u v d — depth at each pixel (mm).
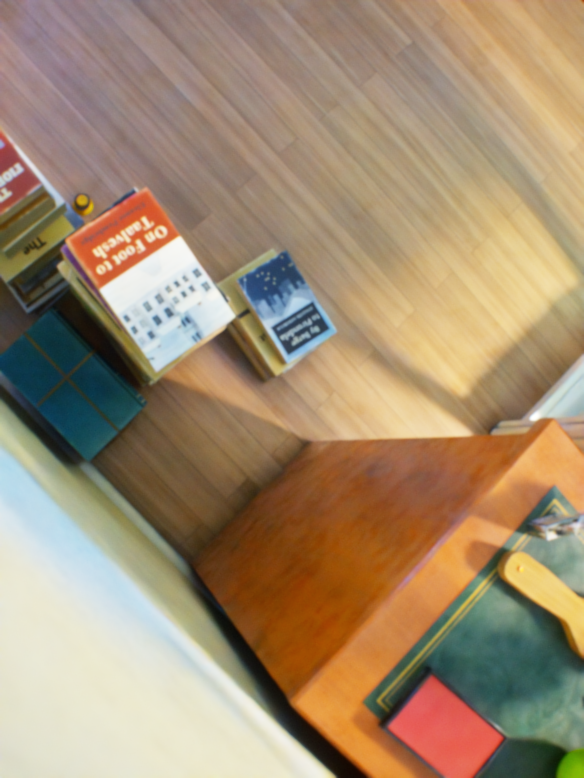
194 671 542
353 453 1267
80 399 1143
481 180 1775
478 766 694
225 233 1624
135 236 876
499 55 1814
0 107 1529
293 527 1178
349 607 770
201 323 887
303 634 802
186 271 887
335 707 678
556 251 1810
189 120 1622
